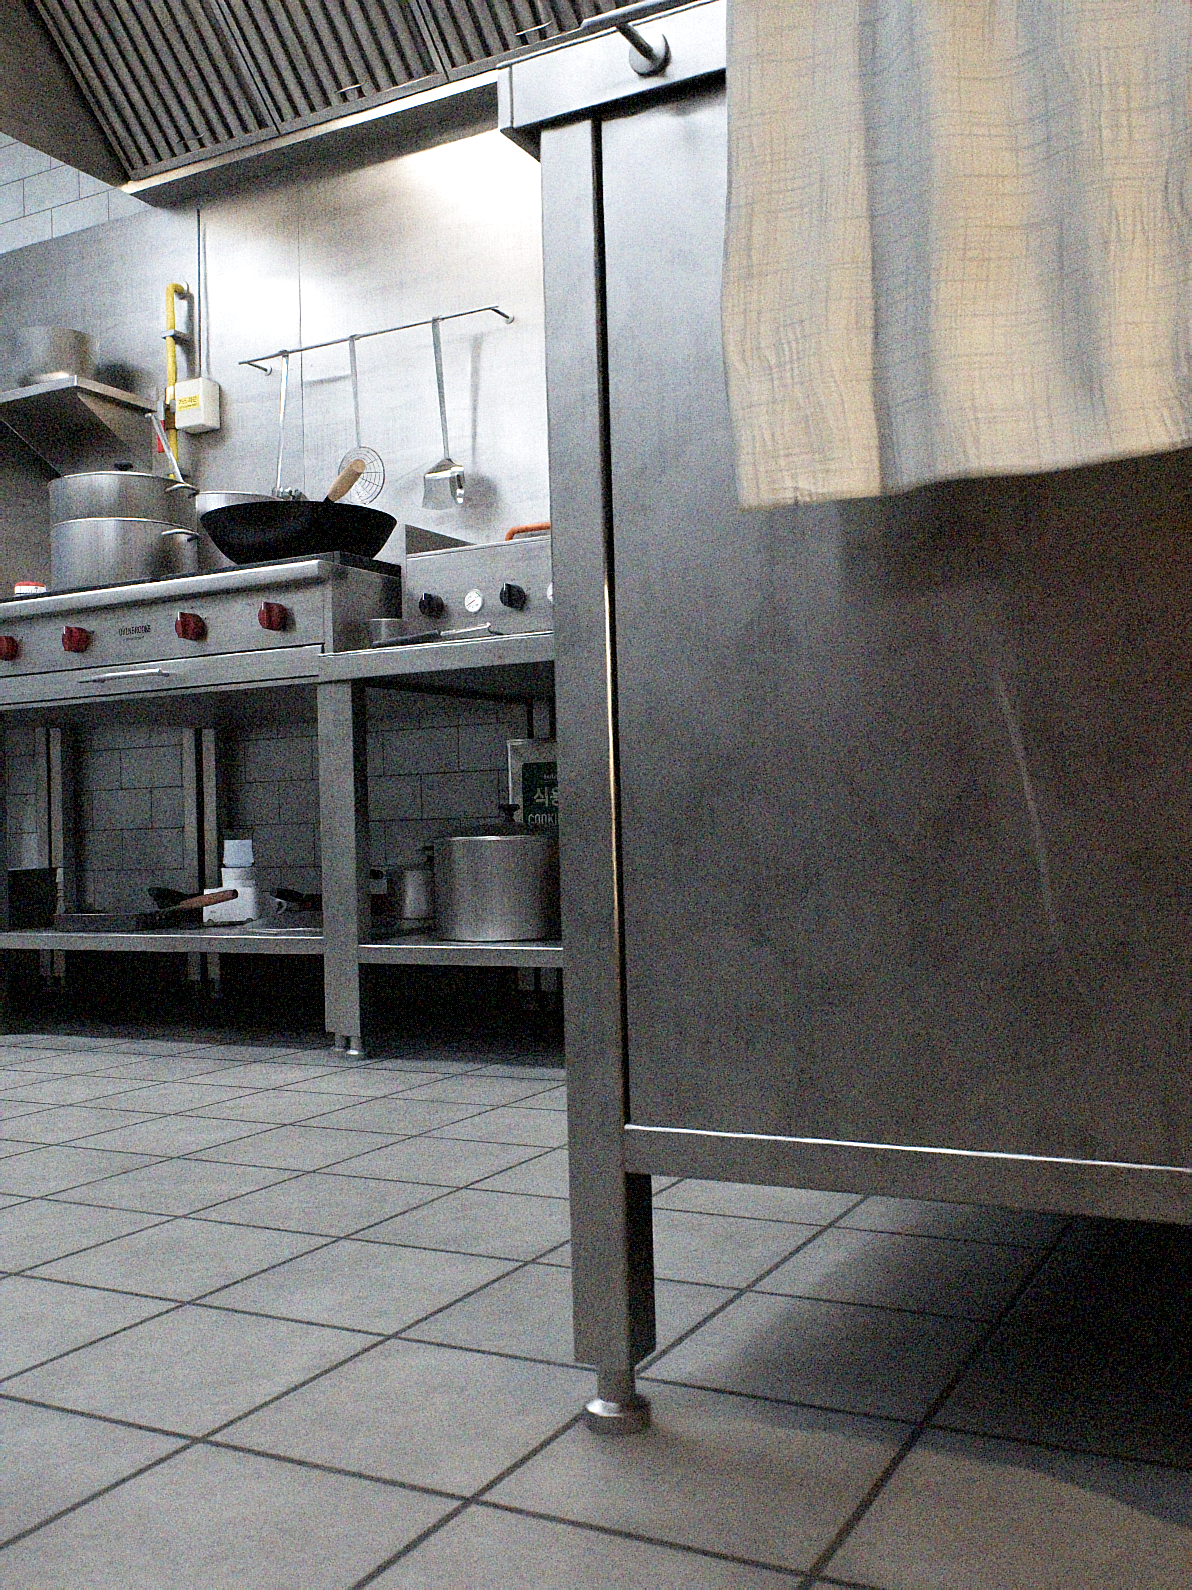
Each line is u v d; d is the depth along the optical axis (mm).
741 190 790
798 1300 1144
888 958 826
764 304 788
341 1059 2436
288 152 3334
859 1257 1252
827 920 843
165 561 2865
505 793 3131
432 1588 725
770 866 859
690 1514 795
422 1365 1028
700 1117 879
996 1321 1084
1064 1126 781
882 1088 827
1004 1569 727
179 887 3559
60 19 3281
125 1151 1764
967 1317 1094
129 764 3638
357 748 2433
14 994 3640
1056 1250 1256
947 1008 810
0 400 3479
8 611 2780
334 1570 745
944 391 735
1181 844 755
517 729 3044
